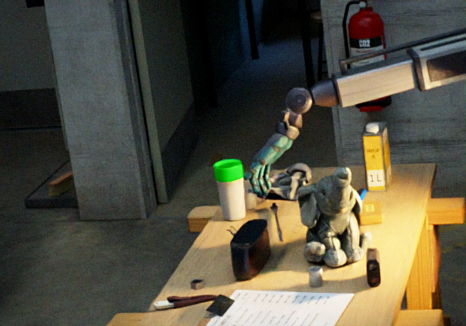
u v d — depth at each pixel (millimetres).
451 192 5285
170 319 2937
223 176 3446
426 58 3175
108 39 5437
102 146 5615
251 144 6538
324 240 3103
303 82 7584
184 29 7072
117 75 5483
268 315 2879
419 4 5055
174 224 5569
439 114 5187
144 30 5627
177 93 6217
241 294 3010
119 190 5666
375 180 3559
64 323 4710
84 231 5628
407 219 3341
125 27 5482
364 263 3102
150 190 5714
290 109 3208
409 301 3494
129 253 5307
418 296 3485
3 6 7165
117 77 5486
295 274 3094
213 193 5891
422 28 5085
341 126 5309
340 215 3101
